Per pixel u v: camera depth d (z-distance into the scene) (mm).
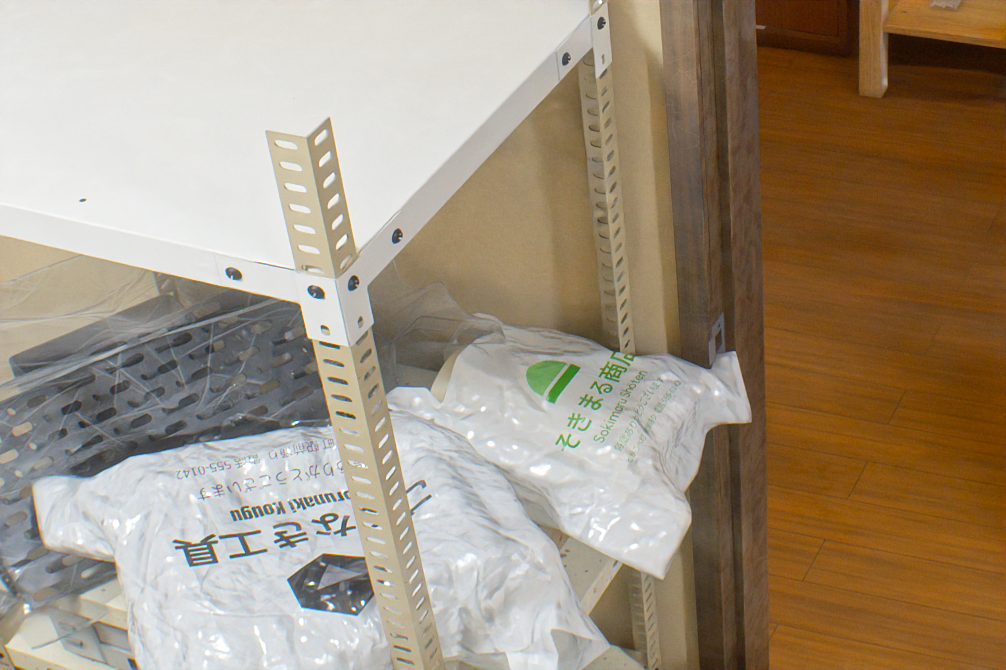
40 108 1609
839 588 2788
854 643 2683
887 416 3143
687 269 1883
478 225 1975
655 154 1833
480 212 1963
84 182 1501
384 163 1507
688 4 1706
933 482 2988
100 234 1452
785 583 2806
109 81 1645
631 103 1809
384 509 1511
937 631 2693
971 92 4058
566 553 2042
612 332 1990
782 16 4198
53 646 1932
